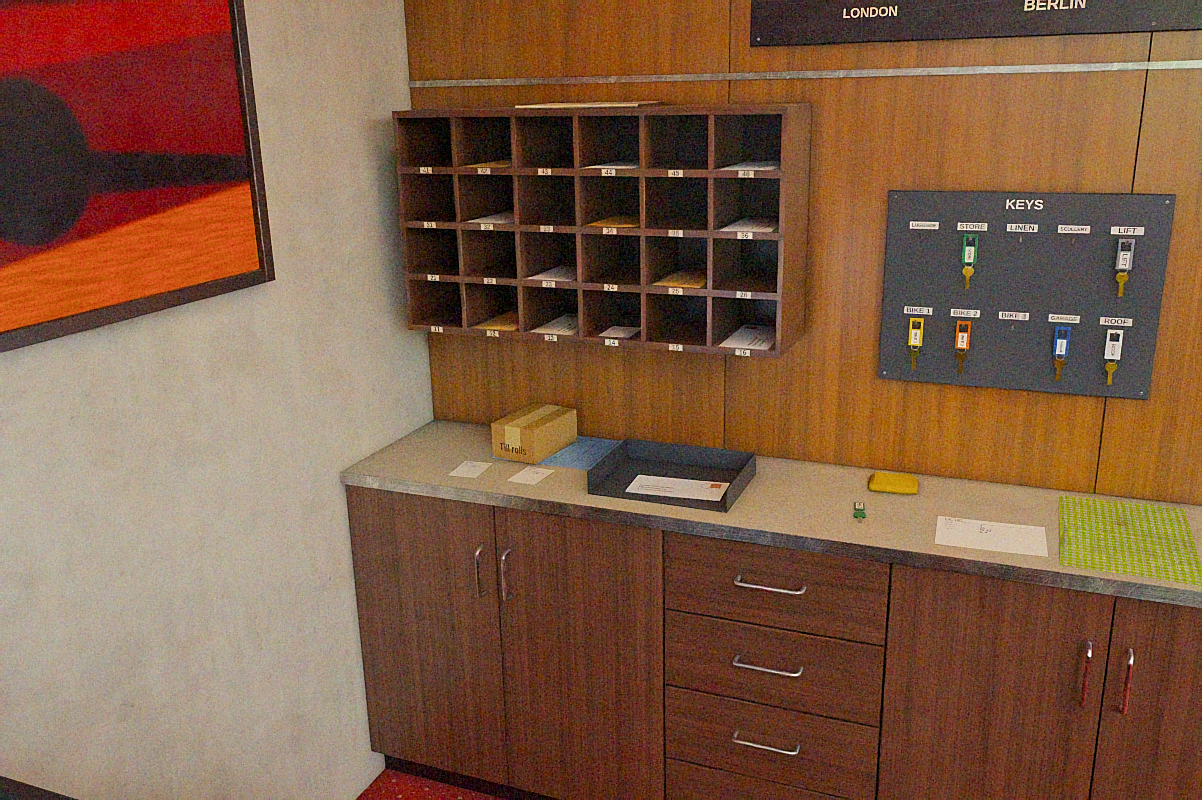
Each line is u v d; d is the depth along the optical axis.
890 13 2.227
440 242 2.722
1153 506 2.278
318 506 2.533
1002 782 2.167
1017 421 2.374
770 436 2.611
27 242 1.726
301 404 2.437
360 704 2.780
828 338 2.486
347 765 2.751
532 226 2.430
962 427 2.424
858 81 2.302
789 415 2.576
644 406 2.721
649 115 2.289
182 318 2.073
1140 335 2.214
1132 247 2.157
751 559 2.245
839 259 2.425
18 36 1.678
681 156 2.491
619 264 2.629
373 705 2.792
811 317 2.488
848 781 2.305
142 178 1.932
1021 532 2.167
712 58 2.408
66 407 1.842
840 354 2.486
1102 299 2.222
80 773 1.946
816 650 2.246
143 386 1.997
